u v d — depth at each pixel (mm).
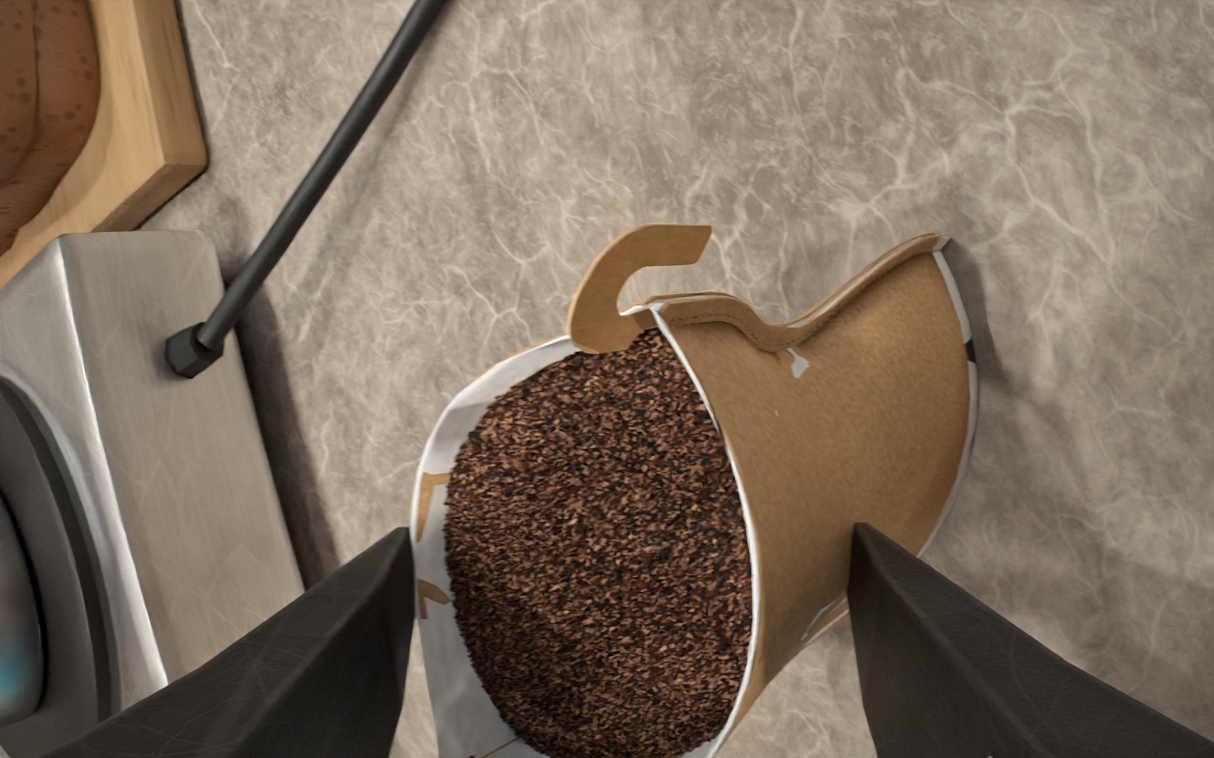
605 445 111
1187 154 135
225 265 271
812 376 127
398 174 229
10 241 315
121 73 267
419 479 125
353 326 242
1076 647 152
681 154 186
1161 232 139
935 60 157
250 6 256
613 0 191
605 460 111
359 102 218
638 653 110
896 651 103
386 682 112
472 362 221
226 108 265
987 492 159
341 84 237
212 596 228
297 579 248
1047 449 153
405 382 234
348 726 101
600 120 196
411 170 226
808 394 124
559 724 121
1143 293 141
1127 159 141
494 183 213
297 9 245
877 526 131
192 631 221
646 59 188
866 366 133
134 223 289
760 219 178
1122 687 147
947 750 90
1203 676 139
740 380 104
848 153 167
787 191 175
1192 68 133
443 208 222
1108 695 80
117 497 218
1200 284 136
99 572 221
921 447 139
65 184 291
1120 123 141
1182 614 141
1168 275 139
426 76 221
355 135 221
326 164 222
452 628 129
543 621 117
